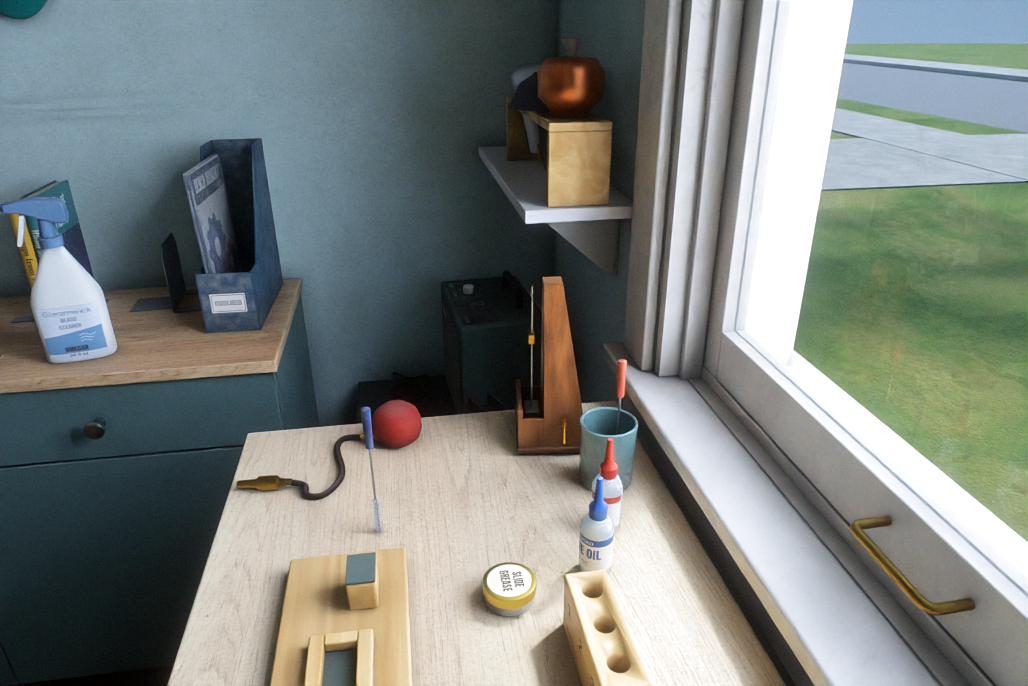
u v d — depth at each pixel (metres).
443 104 1.446
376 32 1.369
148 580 1.297
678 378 0.996
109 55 1.309
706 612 0.685
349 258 1.547
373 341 1.637
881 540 0.631
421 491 0.864
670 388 0.969
